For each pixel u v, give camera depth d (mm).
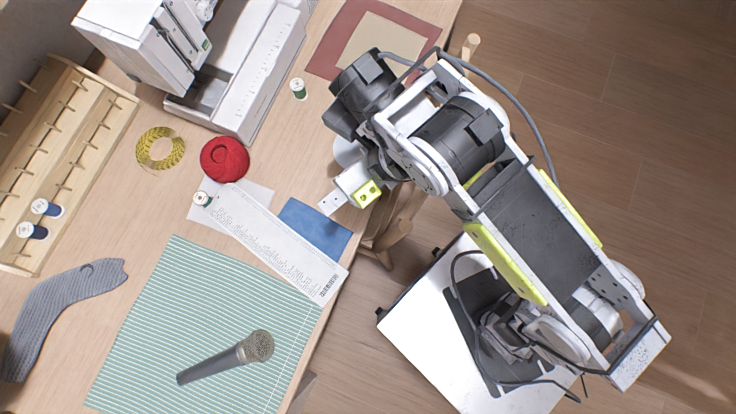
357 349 1420
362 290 1469
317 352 1418
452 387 772
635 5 1757
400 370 1404
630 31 1726
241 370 703
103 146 789
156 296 733
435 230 1521
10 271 709
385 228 1084
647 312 355
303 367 706
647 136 1611
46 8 740
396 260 1494
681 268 1486
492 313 642
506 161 351
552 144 1603
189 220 768
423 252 1501
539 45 1710
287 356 708
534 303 370
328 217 769
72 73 756
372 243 1073
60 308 719
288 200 777
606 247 1505
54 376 702
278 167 793
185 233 762
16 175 728
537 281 336
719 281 1475
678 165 1582
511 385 749
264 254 752
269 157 798
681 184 1563
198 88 741
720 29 1728
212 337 716
